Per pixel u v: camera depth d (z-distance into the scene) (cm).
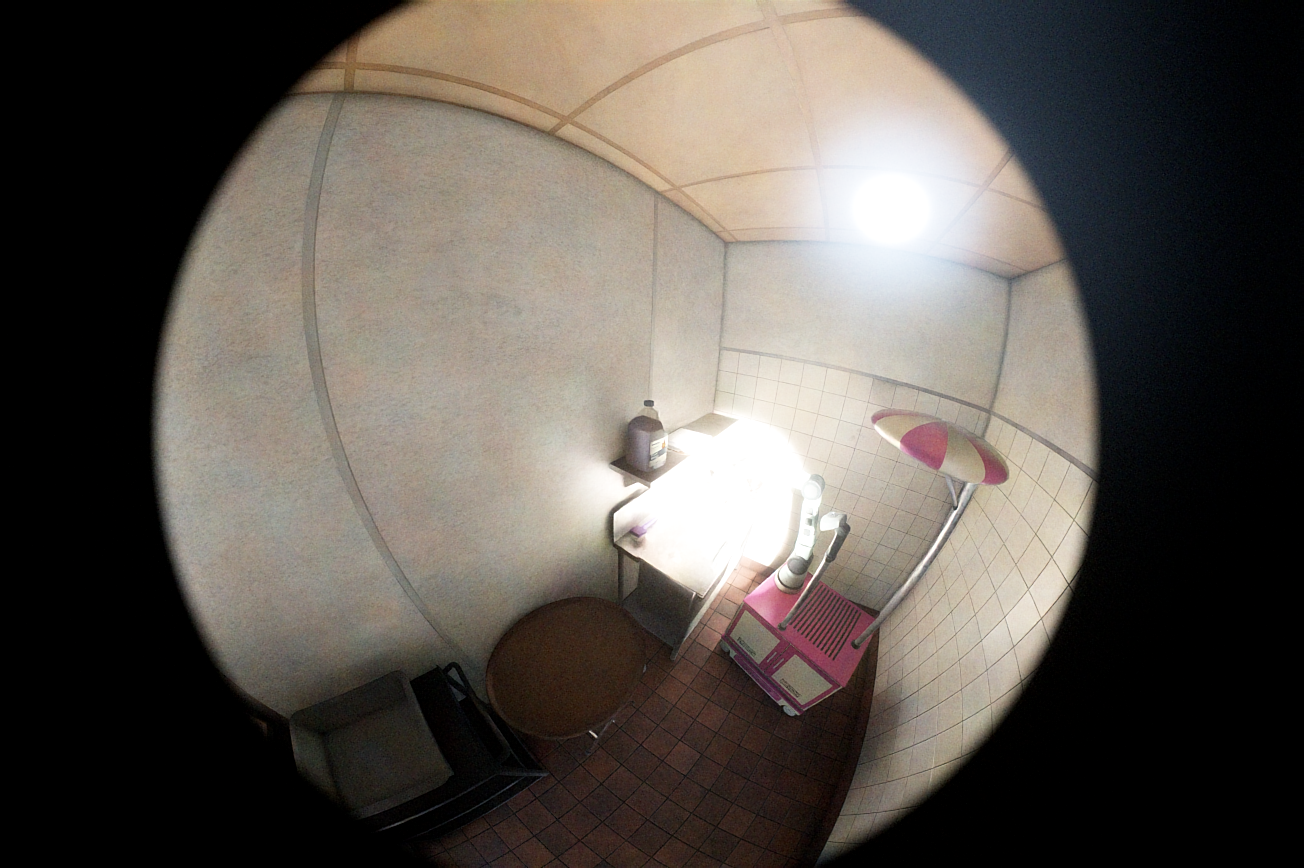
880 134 24.6
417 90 19.9
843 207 69.4
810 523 111.9
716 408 196.9
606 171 72.3
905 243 72.1
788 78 21.5
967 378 72.1
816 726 73.8
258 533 22.5
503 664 72.2
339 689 32.5
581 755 76.8
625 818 43.3
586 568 127.0
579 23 14.1
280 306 22.6
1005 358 49.4
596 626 93.8
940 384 85.9
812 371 141.9
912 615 83.1
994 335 53.0
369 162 24.5
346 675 36.5
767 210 94.6
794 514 170.6
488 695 58.2
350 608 42.3
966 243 41.1
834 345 128.0
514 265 63.3
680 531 140.8
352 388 40.9
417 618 60.6
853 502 137.8
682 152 62.3
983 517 54.9
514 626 87.9
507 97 32.8
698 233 126.2
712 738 84.0
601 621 96.3
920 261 75.2
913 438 50.8
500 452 76.8
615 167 74.2
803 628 97.3
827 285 119.8
